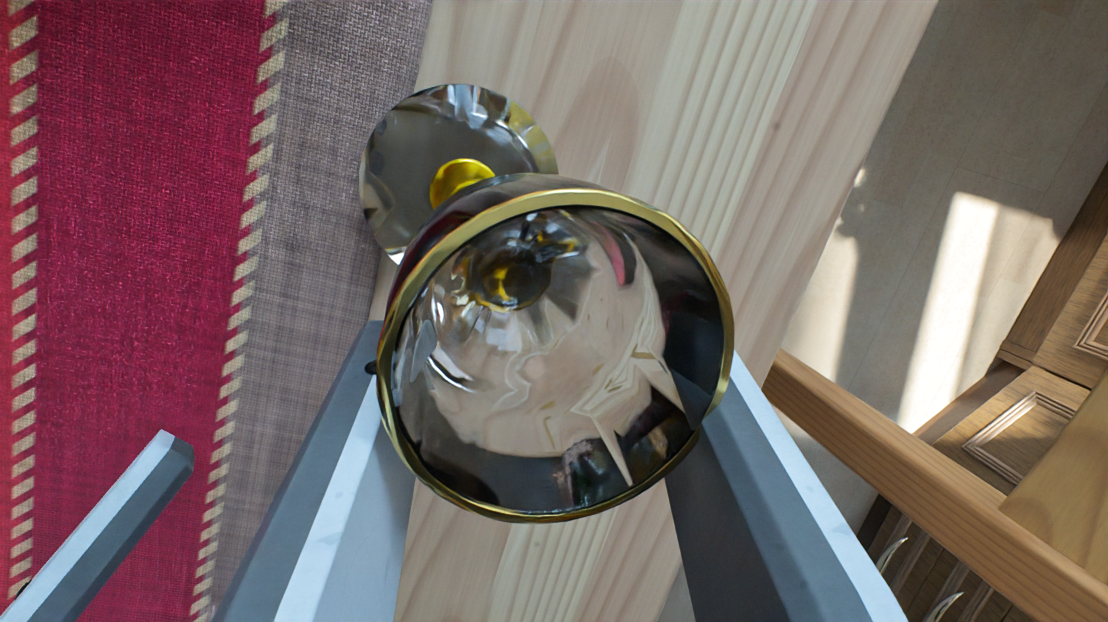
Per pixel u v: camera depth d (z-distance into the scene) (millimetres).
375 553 66
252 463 233
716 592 67
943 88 957
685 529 79
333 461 61
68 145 189
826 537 54
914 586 1049
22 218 195
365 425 67
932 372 1147
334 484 58
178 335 213
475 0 187
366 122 194
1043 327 1072
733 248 225
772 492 59
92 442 224
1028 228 1060
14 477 226
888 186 1006
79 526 104
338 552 52
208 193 197
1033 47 950
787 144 213
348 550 55
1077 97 986
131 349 213
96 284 204
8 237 196
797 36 201
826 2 198
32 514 232
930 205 1026
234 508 240
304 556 51
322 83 189
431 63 192
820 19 199
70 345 211
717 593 67
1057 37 948
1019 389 1041
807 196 221
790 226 224
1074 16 940
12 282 201
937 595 997
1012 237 1063
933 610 976
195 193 197
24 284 202
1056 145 1011
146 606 251
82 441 224
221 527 242
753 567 57
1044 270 1093
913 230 1039
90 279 203
